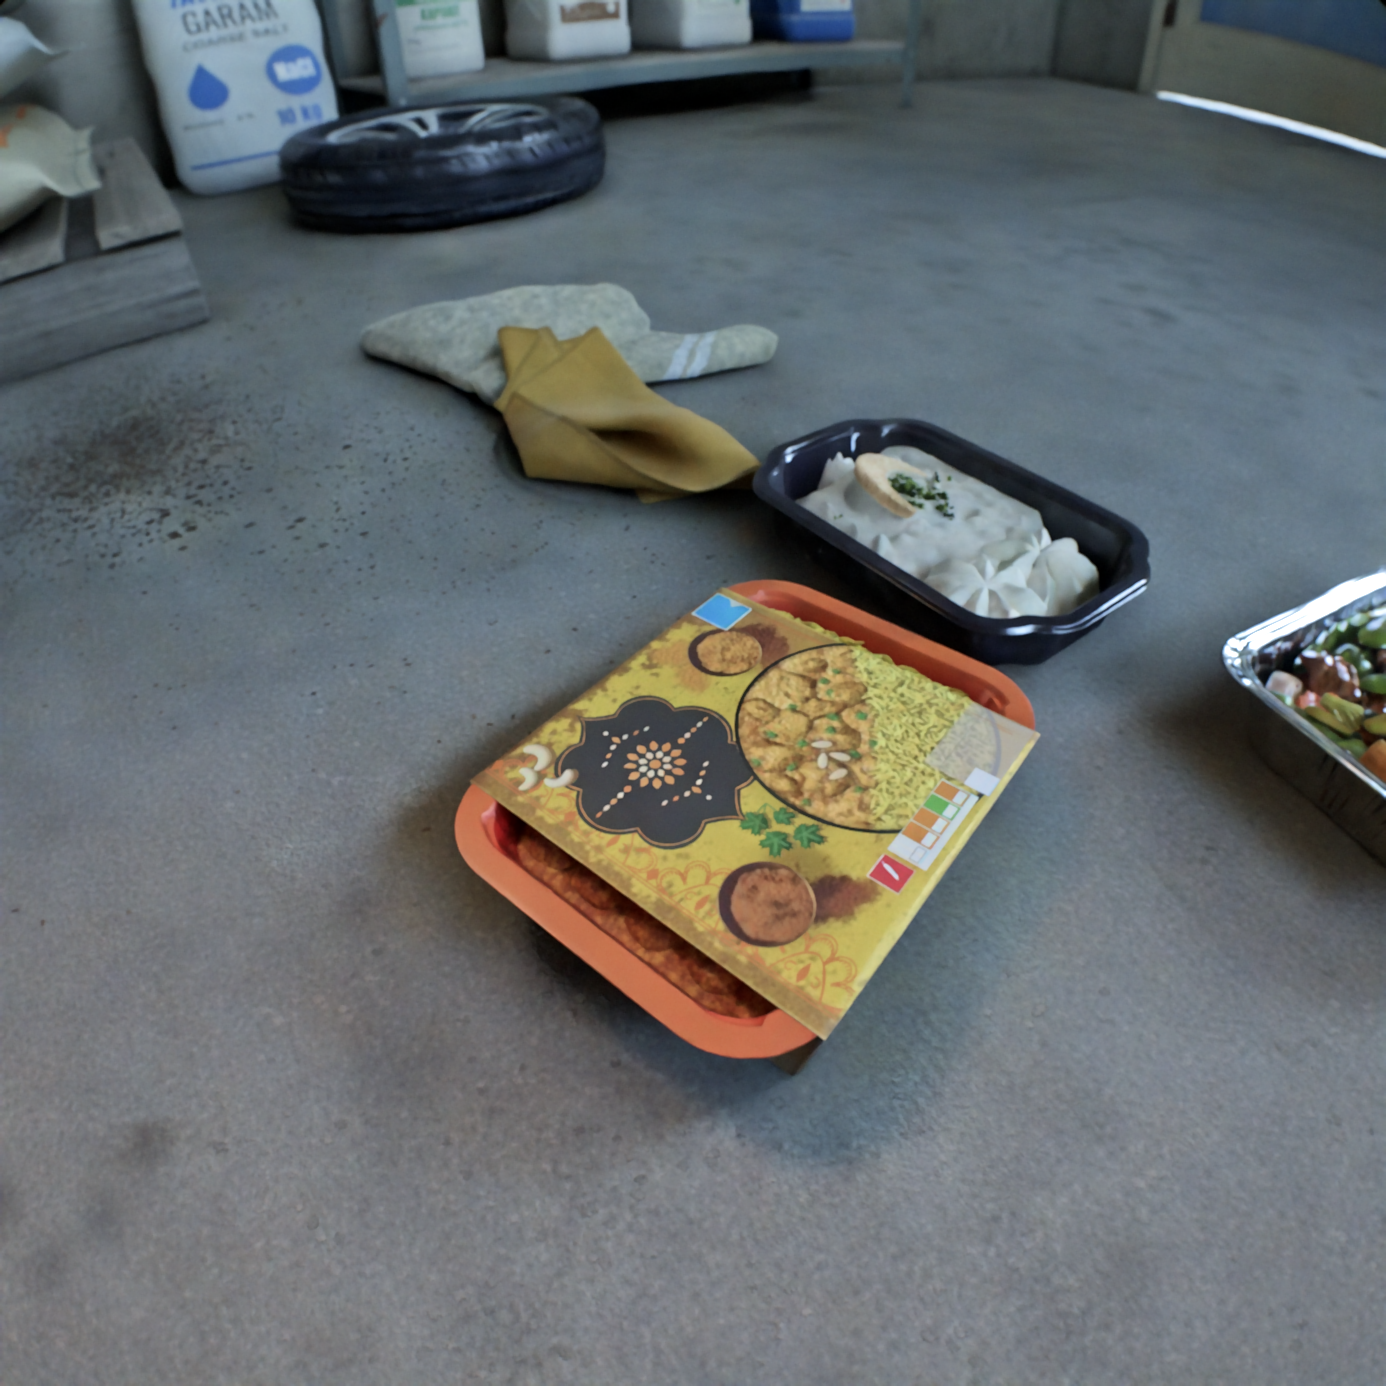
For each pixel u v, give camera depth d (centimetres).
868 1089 27.5
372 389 70.5
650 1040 28.9
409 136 122.1
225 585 49.8
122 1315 22.2
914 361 71.5
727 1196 25.2
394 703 41.7
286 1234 24.3
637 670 36.5
